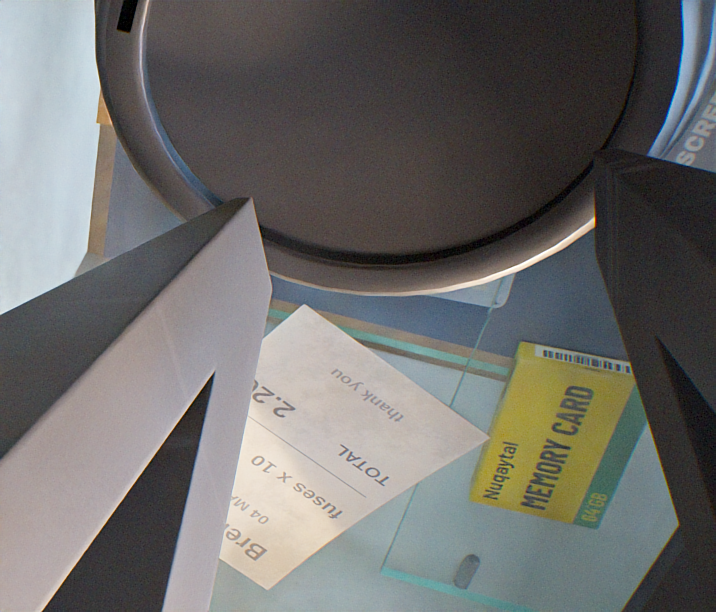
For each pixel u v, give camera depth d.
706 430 0.071
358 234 0.129
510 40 0.110
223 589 0.583
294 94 0.120
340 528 0.309
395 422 0.279
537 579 0.594
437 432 0.276
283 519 0.314
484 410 0.687
